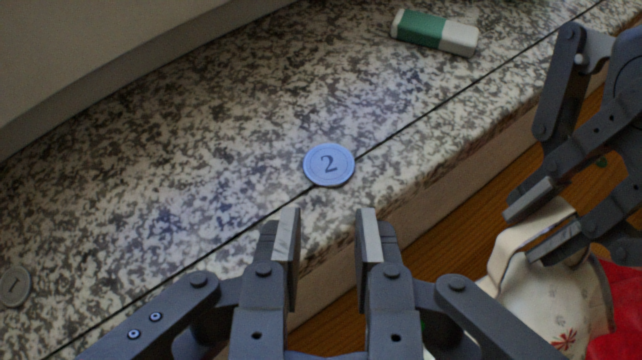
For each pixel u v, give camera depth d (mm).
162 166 224
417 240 482
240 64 265
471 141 231
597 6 304
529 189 204
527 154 542
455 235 484
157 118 243
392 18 287
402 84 253
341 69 260
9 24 160
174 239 201
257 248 139
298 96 249
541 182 193
